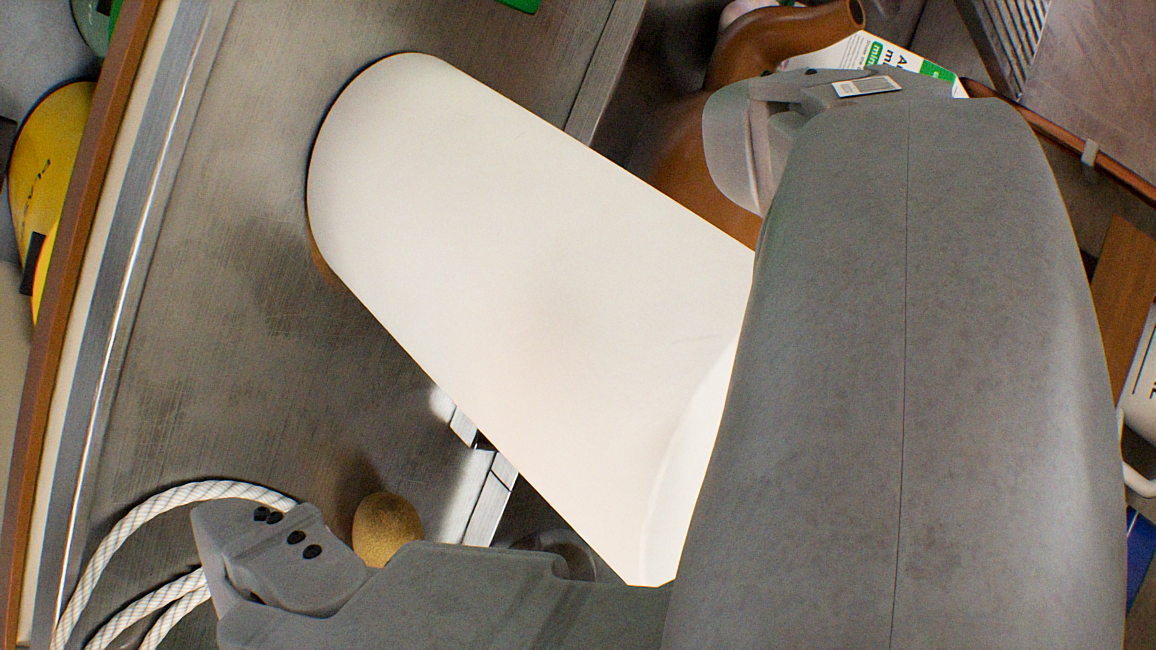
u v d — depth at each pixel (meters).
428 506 0.526
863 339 0.066
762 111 0.167
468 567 0.095
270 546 0.107
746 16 0.481
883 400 0.062
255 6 0.343
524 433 0.289
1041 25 0.641
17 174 0.973
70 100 1.005
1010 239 0.067
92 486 0.352
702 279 0.264
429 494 0.522
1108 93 0.605
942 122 0.089
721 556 0.061
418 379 0.483
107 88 0.482
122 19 0.488
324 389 0.442
